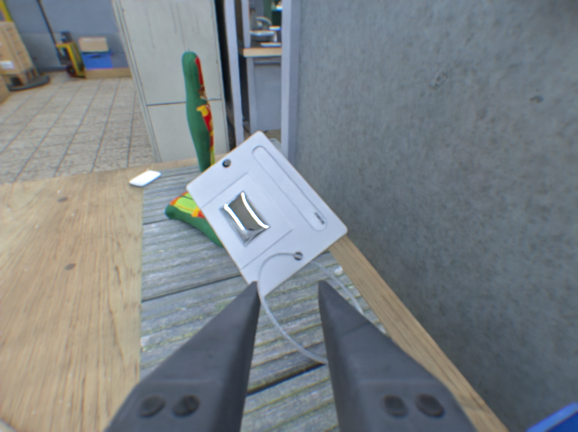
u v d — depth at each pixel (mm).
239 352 75
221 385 60
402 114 313
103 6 4794
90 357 247
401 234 353
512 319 243
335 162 470
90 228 382
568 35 174
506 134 218
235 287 307
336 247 361
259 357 248
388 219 371
